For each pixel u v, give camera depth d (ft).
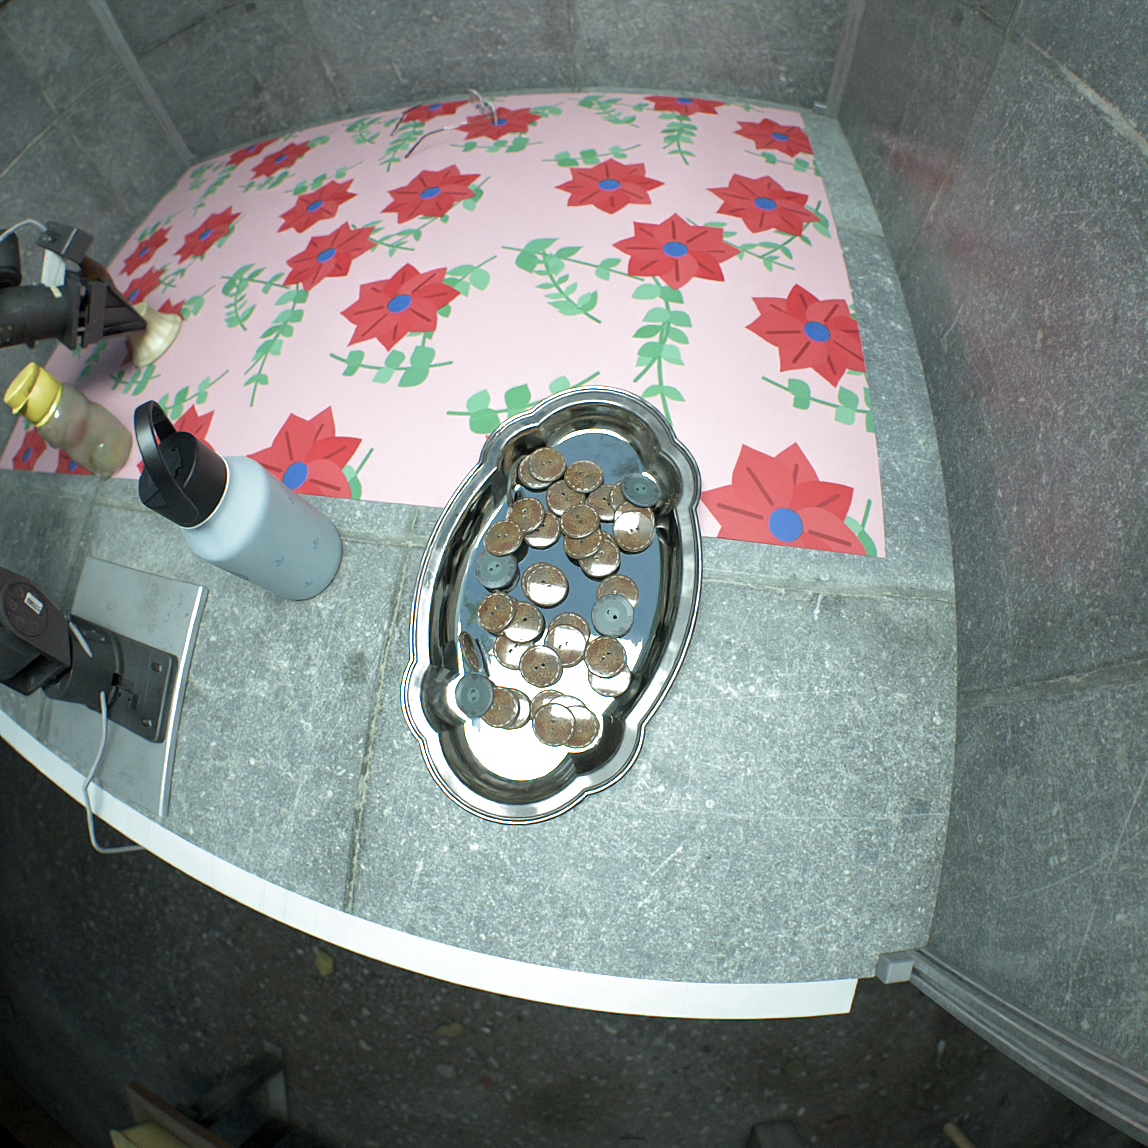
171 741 1.021
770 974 0.831
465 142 1.821
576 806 0.986
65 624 0.870
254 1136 1.867
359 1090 2.490
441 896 0.925
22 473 1.421
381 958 0.879
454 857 0.956
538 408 1.198
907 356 1.322
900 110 1.216
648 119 1.821
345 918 0.912
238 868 0.945
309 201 1.765
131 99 1.525
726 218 1.539
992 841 0.738
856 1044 2.533
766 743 1.008
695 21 1.562
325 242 1.631
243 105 1.921
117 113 1.487
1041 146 0.615
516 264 1.492
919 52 0.978
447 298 1.457
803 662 1.060
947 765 0.954
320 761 1.030
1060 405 0.719
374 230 1.624
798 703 1.032
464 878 0.939
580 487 1.186
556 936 0.891
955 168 0.977
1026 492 0.833
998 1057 2.203
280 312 1.511
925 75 0.991
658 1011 0.825
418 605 1.059
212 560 0.848
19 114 0.865
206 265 1.693
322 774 1.020
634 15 1.574
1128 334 0.515
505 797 0.954
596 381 1.317
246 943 2.984
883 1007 2.631
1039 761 0.676
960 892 0.776
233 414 1.371
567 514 1.165
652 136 1.759
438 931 0.897
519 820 0.905
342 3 1.437
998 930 0.616
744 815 0.961
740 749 1.008
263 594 1.171
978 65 0.722
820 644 1.070
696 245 1.490
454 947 0.892
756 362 1.319
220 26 1.369
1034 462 0.807
